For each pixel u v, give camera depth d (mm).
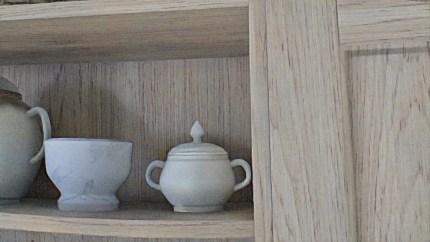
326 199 505
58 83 882
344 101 529
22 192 708
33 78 889
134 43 753
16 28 654
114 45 762
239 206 726
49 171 650
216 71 865
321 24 551
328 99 530
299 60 543
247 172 683
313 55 543
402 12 547
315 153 517
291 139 523
